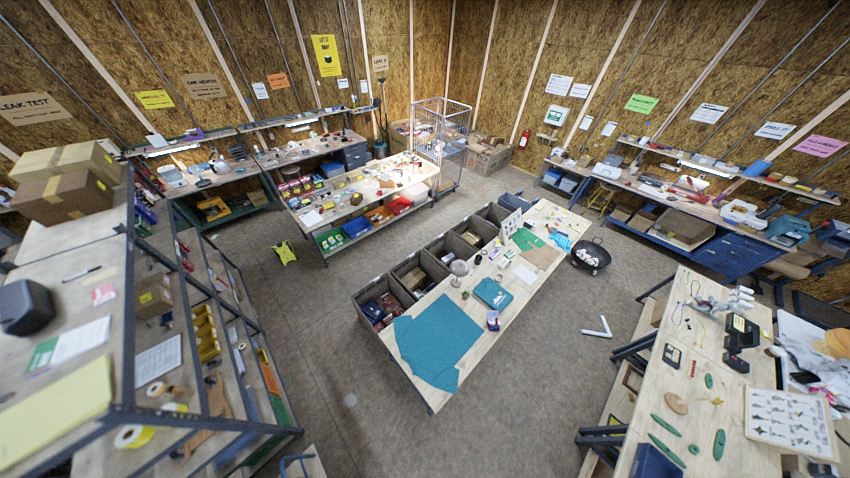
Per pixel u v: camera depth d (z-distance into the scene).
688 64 3.066
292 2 3.335
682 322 2.122
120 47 2.599
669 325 2.097
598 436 1.964
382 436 2.047
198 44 2.964
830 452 1.300
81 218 1.446
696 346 1.968
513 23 4.320
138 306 1.367
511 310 2.157
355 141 4.465
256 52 3.366
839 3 2.240
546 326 2.818
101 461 0.973
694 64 3.031
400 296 2.768
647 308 2.832
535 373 2.444
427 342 1.921
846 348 1.767
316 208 3.007
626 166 4.039
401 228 4.006
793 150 2.791
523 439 2.061
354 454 1.959
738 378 1.800
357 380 2.349
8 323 0.892
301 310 2.872
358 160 4.766
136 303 1.380
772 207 2.800
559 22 3.830
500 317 2.104
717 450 1.481
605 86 3.779
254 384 1.873
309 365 2.435
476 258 2.571
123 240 1.325
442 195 4.764
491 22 4.589
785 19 2.464
